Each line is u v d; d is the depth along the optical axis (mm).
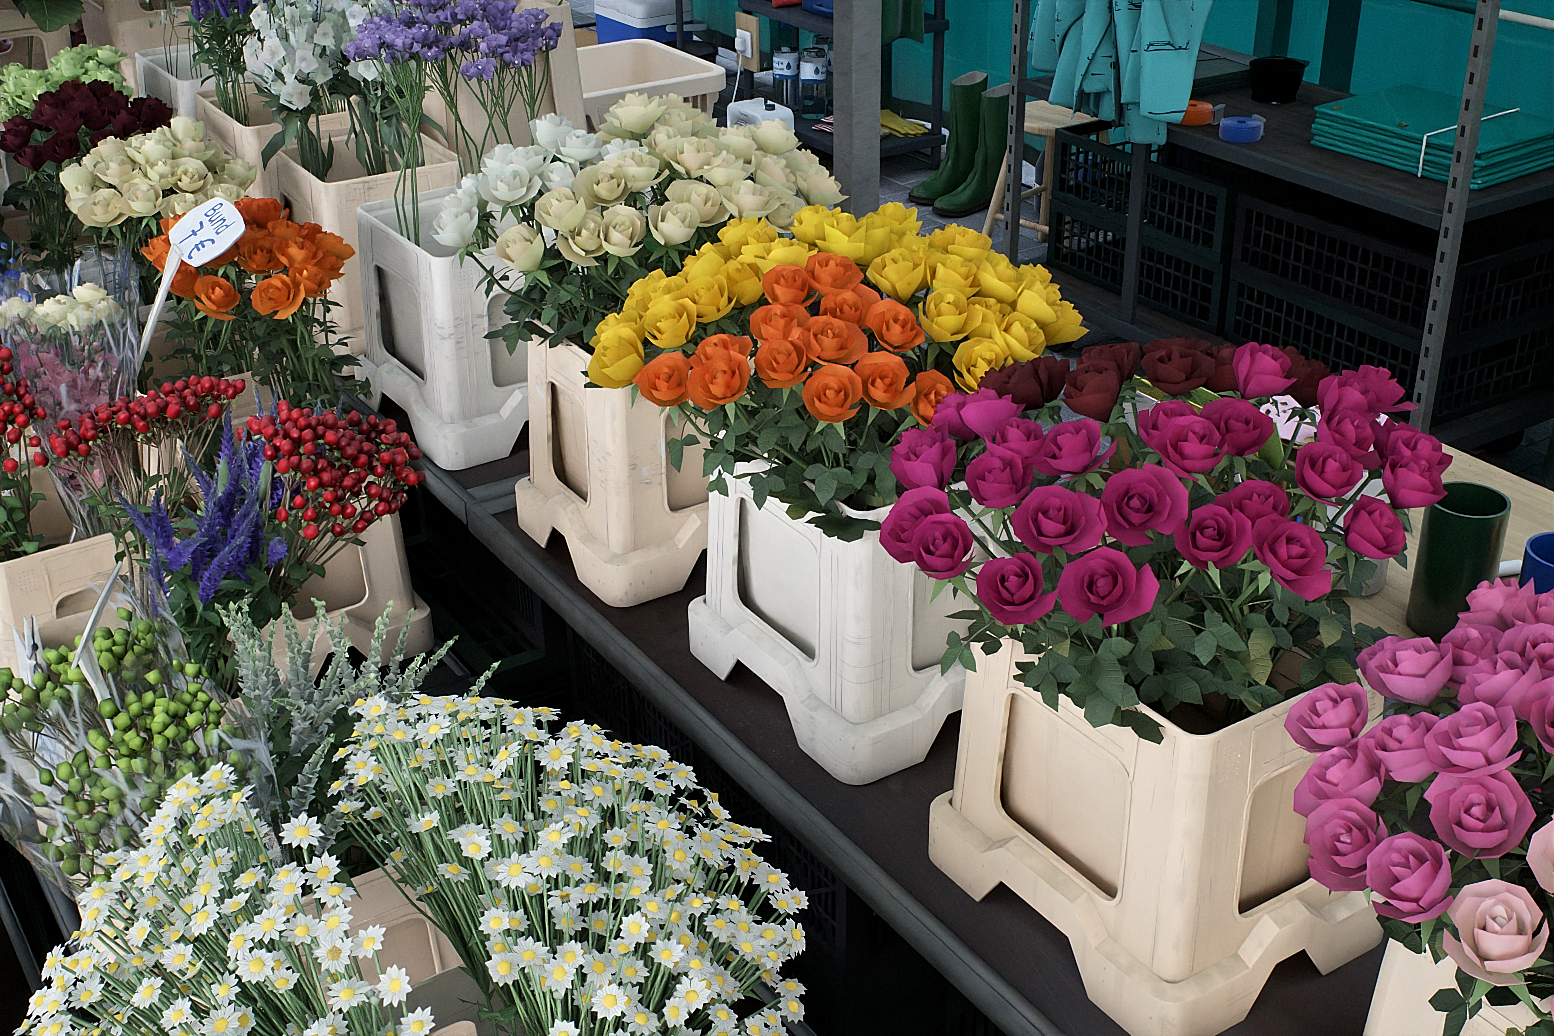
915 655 1668
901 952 1865
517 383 2235
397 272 2222
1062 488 1186
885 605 1588
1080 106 4212
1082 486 1224
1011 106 4522
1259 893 1392
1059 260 4696
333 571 2207
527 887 1112
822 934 1867
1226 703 1388
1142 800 1301
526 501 2041
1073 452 1205
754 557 1750
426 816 1108
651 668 1813
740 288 1573
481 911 1242
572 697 2273
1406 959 1119
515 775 1110
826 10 5872
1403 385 4008
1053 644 1270
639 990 1204
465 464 2215
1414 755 977
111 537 2020
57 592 2005
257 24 2417
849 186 2365
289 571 1706
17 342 1936
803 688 1671
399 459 1749
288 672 1529
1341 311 3939
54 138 2513
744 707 1752
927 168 6154
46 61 3044
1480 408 3895
